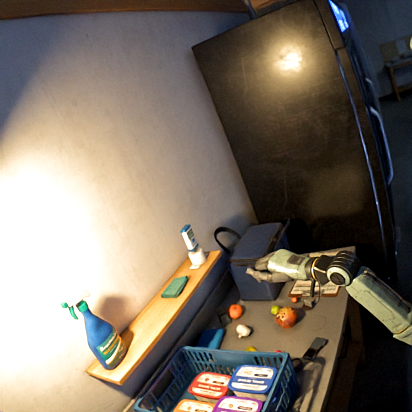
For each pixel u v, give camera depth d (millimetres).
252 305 1380
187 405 874
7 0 976
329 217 1665
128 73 1416
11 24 1001
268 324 1215
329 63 1447
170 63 1695
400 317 600
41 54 1077
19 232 867
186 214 1488
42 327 827
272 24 1526
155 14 1705
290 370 828
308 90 1538
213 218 1652
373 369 1448
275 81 1609
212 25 2249
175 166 1512
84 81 1207
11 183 888
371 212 1535
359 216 1575
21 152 939
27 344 773
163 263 1290
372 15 6353
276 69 1587
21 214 888
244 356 929
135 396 965
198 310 1380
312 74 1505
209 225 1609
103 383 908
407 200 2937
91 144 1163
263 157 1764
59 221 982
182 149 1588
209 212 1637
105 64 1317
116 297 1065
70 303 827
